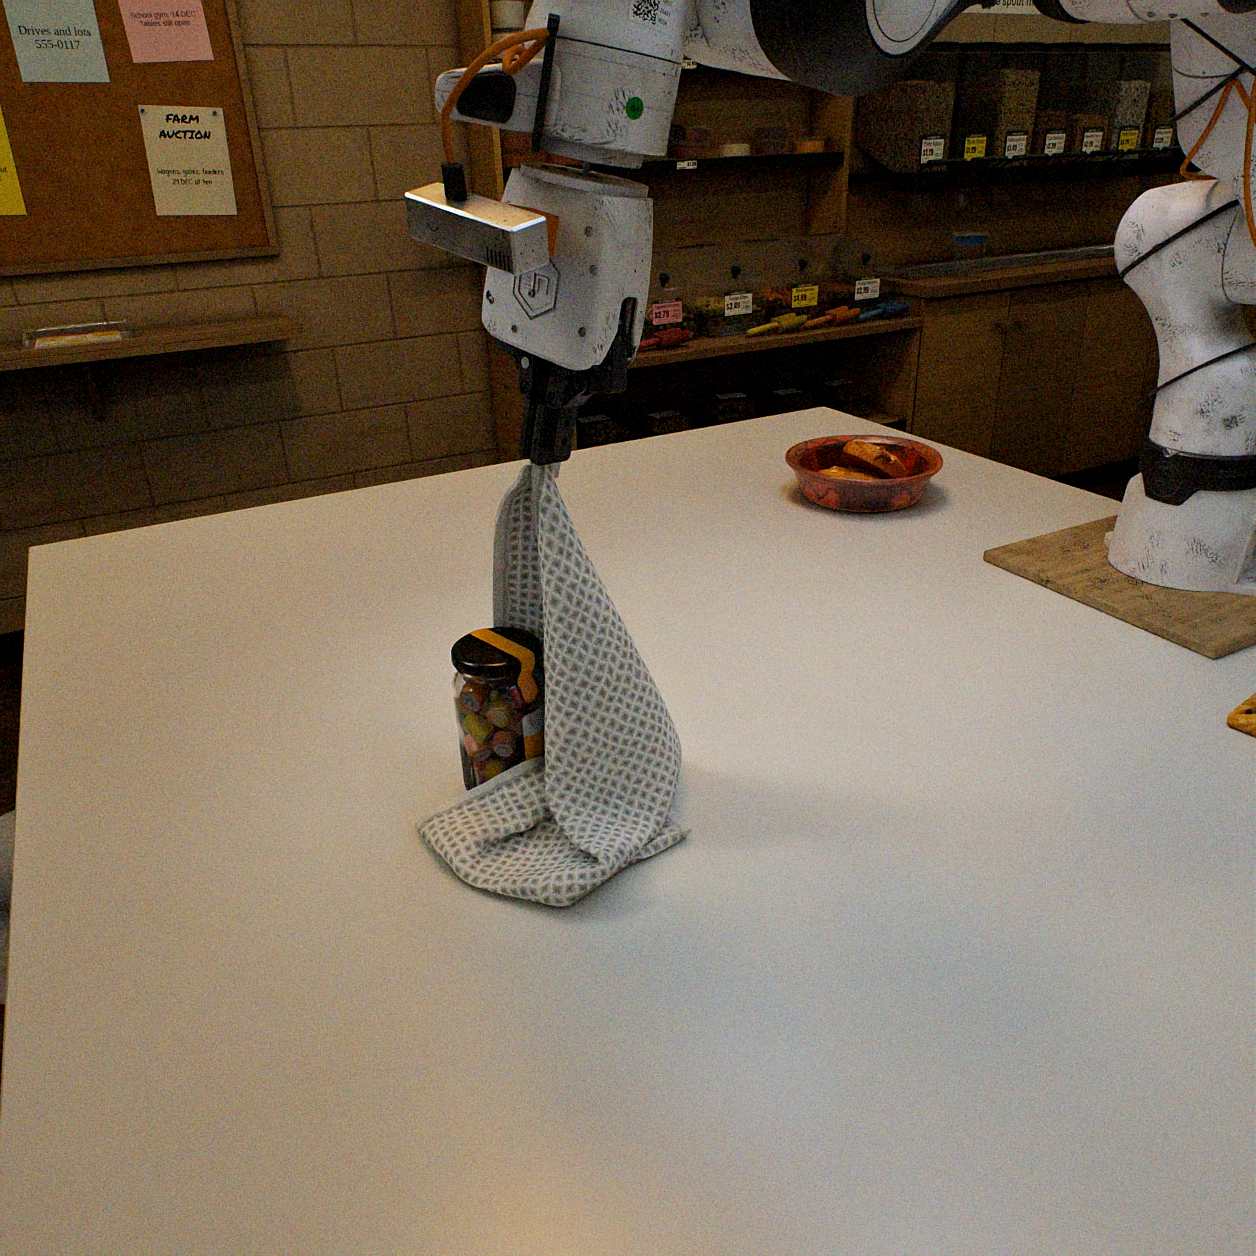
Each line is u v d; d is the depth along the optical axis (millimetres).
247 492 3153
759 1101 525
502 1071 547
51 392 2802
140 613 1108
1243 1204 467
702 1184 485
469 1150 505
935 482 1422
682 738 842
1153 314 1004
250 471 3133
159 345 2615
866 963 609
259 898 680
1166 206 964
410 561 1219
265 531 1332
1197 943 615
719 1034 565
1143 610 1002
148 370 2893
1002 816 733
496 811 719
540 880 656
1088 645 967
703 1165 494
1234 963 599
